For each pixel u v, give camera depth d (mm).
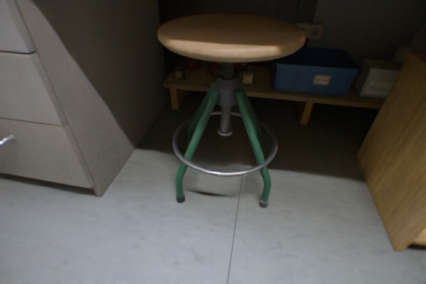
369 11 1127
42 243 634
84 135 638
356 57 1258
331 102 977
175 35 493
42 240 640
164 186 793
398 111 686
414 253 621
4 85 520
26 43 449
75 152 616
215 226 678
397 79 711
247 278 569
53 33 502
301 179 823
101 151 722
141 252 617
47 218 693
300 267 591
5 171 739
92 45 623
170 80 1103
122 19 740
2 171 742
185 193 771
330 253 619
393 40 1178
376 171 758
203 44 443
